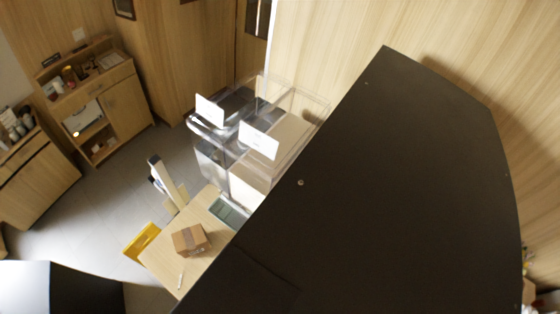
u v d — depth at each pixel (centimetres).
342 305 14.8
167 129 235.1
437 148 29.2
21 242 111.0
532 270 72.0
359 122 29.4
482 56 48.6
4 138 91.8
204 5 178.1
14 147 91.0
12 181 94.8
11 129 90.5
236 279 14.8
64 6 104.2
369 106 32.5
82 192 165.5
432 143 29.7
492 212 22.8
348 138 27.0
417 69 48.3
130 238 153.2
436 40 55.5
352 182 22.8
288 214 19.5
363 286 15.9
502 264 17.5
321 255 17.4
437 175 25.5
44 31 99.6
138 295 126.3
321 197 21.1
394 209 21.3
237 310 13.3
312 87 97.5
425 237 19.5
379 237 19.1
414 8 53.3
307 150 24.7
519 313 12.9
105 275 127.5
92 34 144.7
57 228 135.5
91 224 149.9
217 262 15.4
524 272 62.5
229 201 97.1
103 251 139.1
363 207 21.0
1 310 34.6
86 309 74.3
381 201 21.7
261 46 213.9
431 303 14.9
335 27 73.1
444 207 22.3
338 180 22.7
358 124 29.1
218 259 15.6
